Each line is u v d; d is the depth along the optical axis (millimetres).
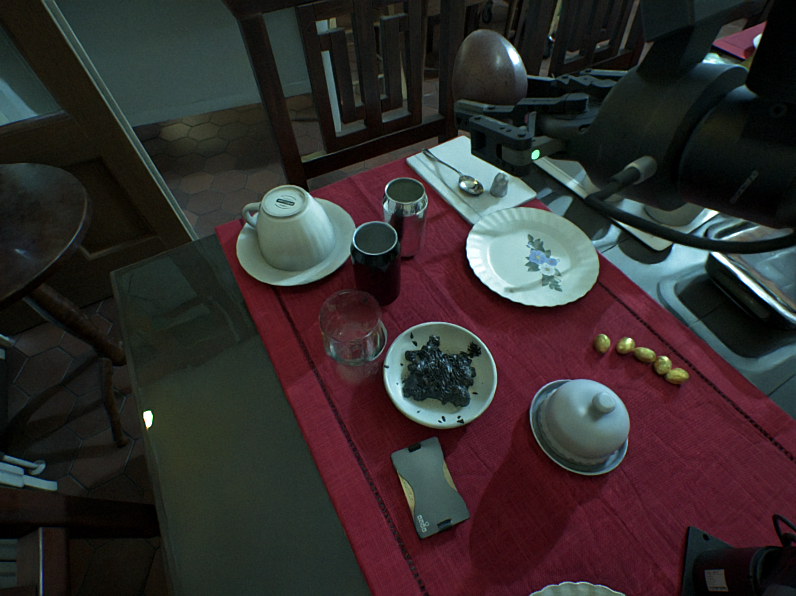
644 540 406
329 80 1719
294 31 1800
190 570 405
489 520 419
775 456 451
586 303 574
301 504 438
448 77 839
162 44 1673
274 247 573
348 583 397
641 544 404
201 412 500
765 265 548
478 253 613
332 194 718
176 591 396
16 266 714
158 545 1059
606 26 970
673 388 499
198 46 1722
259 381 522
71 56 976
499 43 300
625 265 624
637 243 650
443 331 533
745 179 179
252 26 621
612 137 217
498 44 299
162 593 999
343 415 486
